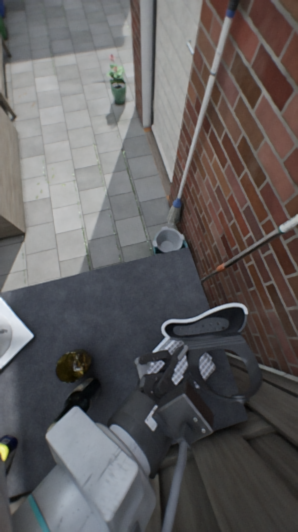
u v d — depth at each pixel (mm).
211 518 348
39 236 1795
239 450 446
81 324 591
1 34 2581
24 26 2748
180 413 180
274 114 546
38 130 2176
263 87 559
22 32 2706
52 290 621
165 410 186
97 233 1807
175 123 1520
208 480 390
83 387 453
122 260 1730
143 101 1934
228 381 548
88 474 146
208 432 171
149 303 610
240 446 457
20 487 478
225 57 677
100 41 2655
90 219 1849
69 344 574
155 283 629
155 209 1885
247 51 583
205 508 368
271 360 851
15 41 2646
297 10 429
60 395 536
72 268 1706
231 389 542
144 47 1560
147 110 2026
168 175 1998
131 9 1566
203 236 1256
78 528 134
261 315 842
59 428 182
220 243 1050
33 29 2728
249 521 300
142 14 1392
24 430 512
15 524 139
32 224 1831
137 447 193
